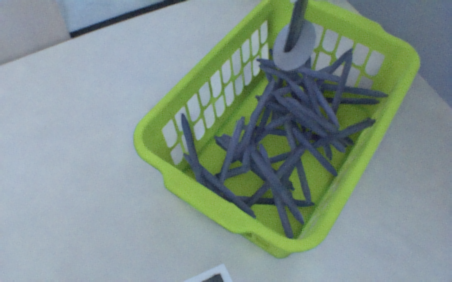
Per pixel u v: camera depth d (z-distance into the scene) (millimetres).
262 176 572
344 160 618
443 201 579
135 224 569
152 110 496
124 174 614
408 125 657
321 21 613
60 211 580
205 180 575
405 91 509
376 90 587
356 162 455
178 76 721
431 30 648
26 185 604
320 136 612
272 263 536
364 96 657
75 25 1810
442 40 634
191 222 570
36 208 583
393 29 736
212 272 530
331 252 542
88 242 554
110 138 650
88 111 682
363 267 529
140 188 600
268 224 564
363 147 474
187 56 749
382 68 601
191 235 559
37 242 553
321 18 610
